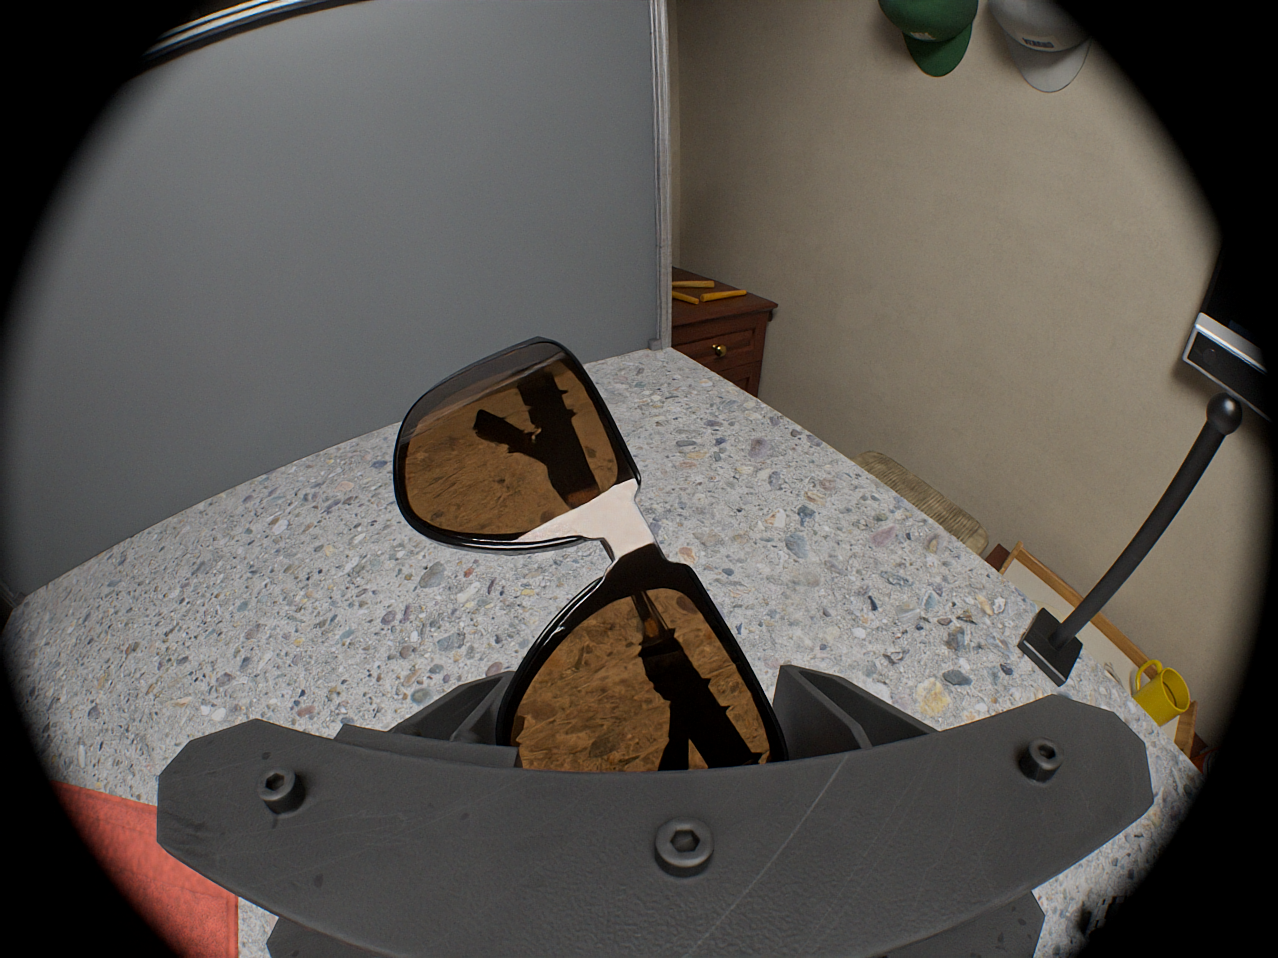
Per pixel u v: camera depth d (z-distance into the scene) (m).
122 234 0.253
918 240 0.700
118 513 0.403
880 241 0.779
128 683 0.257
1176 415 0.349
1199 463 0.130
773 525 0.424
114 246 0.252
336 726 0.271
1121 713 0.207
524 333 0.641
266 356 0.456
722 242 1.220
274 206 0.363
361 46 0.297
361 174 0.399
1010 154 0.447
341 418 0.562
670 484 0.478
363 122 0.361
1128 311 0.382
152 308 0.327
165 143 0.230
